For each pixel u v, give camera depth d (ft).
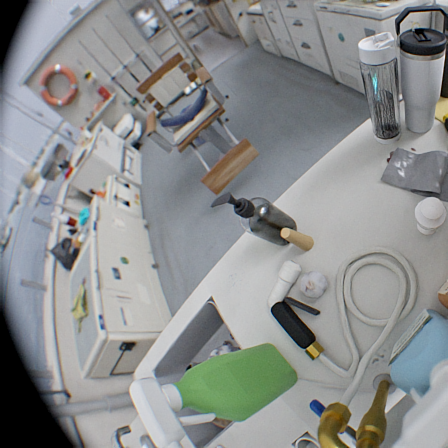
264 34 7.356
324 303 1.150
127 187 4.243
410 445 0.251
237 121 6.122
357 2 3.826
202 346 1.233
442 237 1.320
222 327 1.358
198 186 4.952
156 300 3.053
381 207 1.431
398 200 1.450
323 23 4.572
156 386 0.282
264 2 5.306
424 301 1.145
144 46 4.856
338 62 5.607
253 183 4.887
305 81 6.816
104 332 1.304
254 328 1.056
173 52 6.296
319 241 1.333
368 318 1.080
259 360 0.793
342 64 5.561
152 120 2.965
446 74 1.657
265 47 8.312
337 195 1.485
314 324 1.089
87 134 3.153
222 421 0.866
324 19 4.420
